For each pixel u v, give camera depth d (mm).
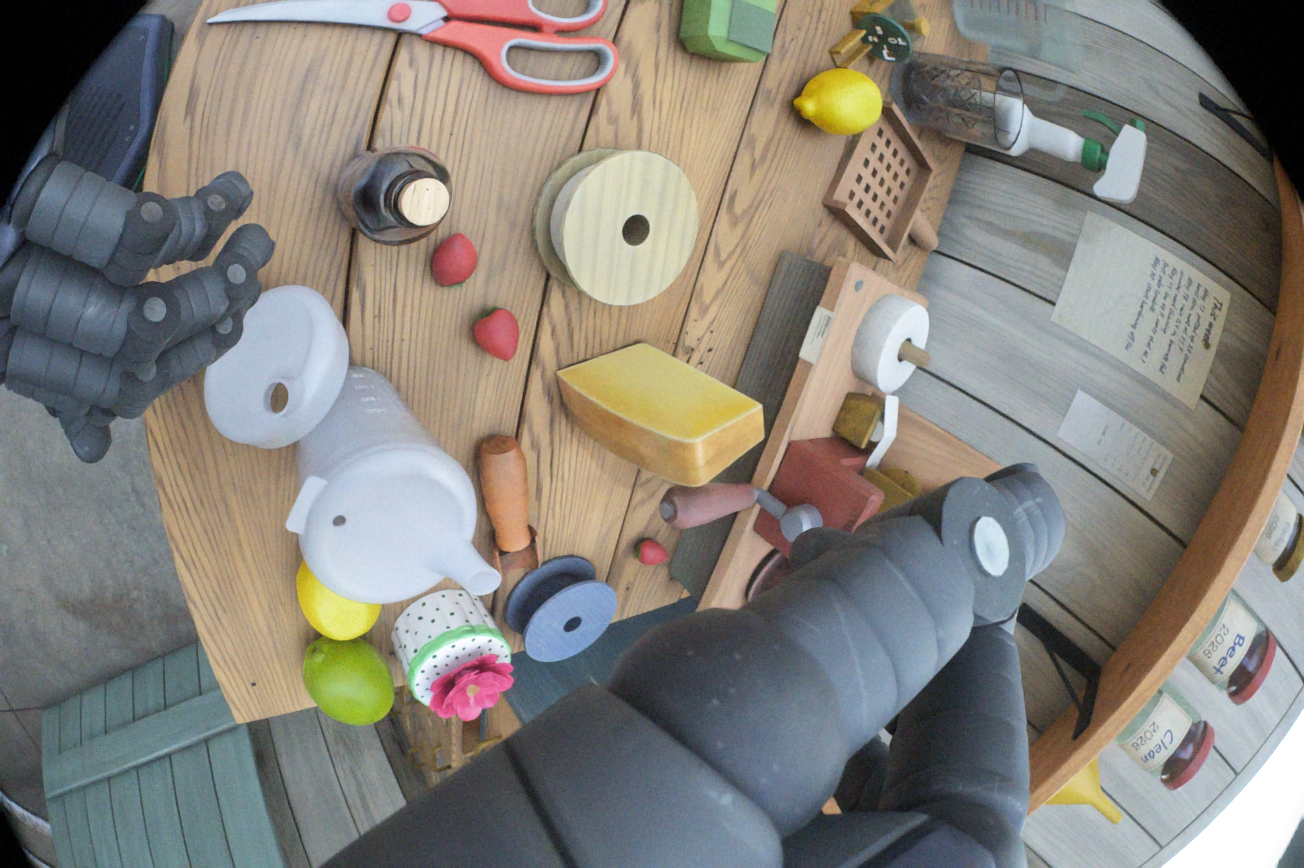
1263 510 192
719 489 355
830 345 357
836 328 350
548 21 177
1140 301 350
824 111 277
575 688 537
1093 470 428
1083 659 444
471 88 190
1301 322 131
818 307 350
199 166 132
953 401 545
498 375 299
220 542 234
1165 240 305
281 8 103
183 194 134
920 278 545
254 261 100
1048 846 464
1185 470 342
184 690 835
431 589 358
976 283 494
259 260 102
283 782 940
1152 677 276
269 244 105
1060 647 466
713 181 304
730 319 388
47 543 567
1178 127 228
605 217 242
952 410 548
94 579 692
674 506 333
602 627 452
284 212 174
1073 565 455
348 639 275
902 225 420
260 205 164
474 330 265
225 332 106
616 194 237
